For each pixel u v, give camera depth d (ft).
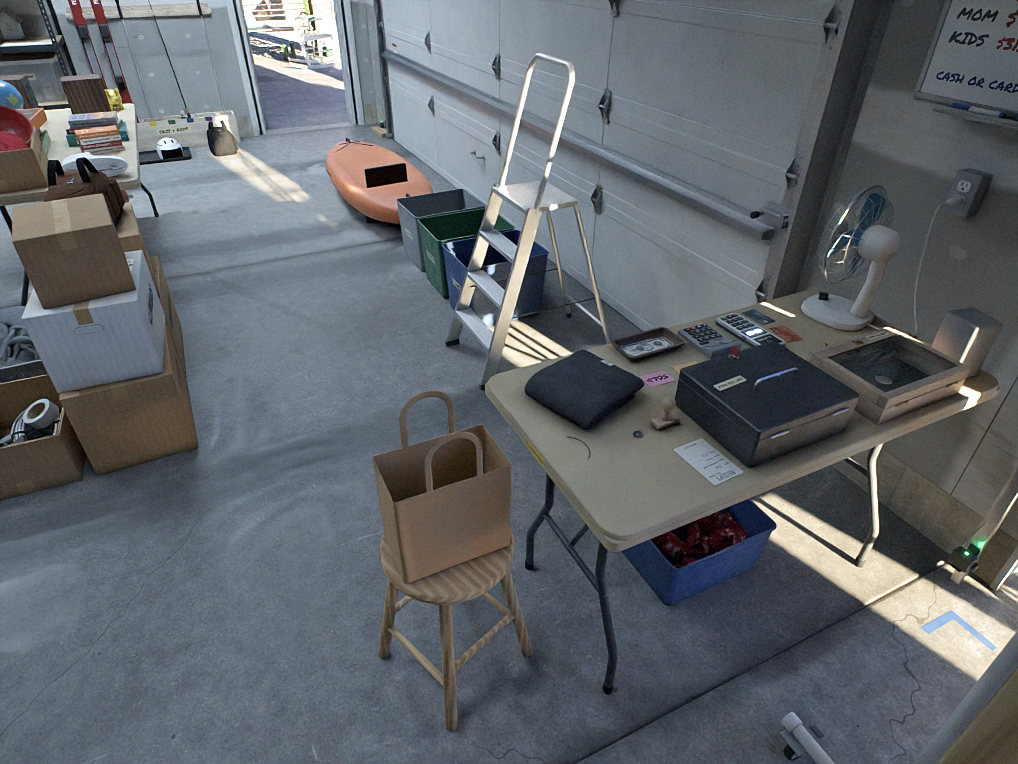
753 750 5.279
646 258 10.210
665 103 8.923
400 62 17.880
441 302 11.683
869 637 6.134
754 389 4.652
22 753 5.236
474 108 14.652
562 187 11.986
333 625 6.217
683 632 6.170
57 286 6.878
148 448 8.032
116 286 7.187
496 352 9.210
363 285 12.235
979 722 1.132
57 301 6.949
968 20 5.517
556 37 10.940
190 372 9.788
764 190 7.745
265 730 5.396
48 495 7.637
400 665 5.880
